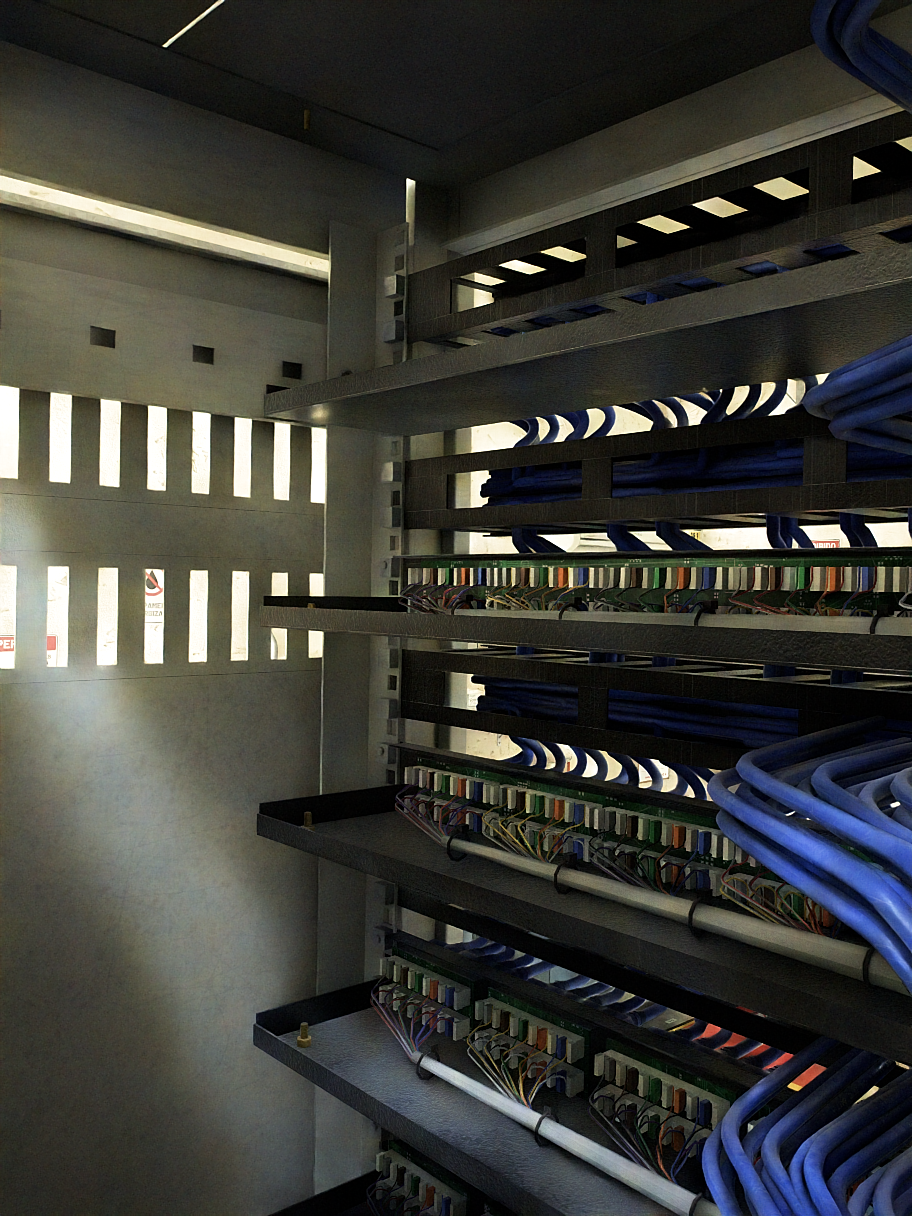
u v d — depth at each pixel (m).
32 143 0.558
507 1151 0.493
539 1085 0.529
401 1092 0.549
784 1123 0.358
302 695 0.685
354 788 0.693
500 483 0.665
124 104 0.591
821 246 0.474
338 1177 0.690
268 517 0.666
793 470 0.520
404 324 0.675
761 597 0.465
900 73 0.347
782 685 0.474
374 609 0.656
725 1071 0.485
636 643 0.402
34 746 0.573
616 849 0.511
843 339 0.399
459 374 0.478
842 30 0.320
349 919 0.692
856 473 0.496
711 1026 4.564
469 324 0.632
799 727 0.468
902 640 0.325
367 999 0.657
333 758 0.681
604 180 0.639
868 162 0.484
